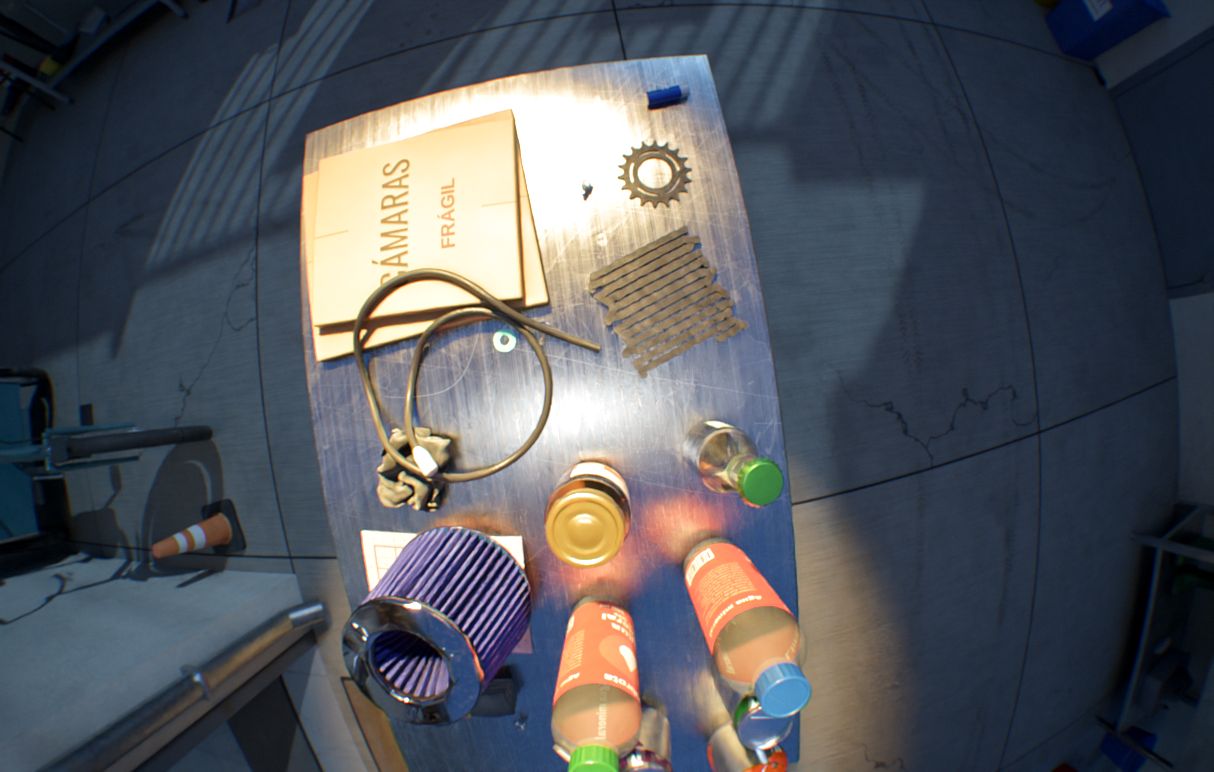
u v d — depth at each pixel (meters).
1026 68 1.331
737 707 0.339
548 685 0.422
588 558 0.325
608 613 0.379
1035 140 1.315
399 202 0.413
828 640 1.244
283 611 1.078
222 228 1.293
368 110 1.308
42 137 1.328
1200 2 0.590
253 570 1.247
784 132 1.305
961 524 1.258
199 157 1.306
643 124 0.445
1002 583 1.248
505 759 0.418
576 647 0.327
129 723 0.442
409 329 0.422
